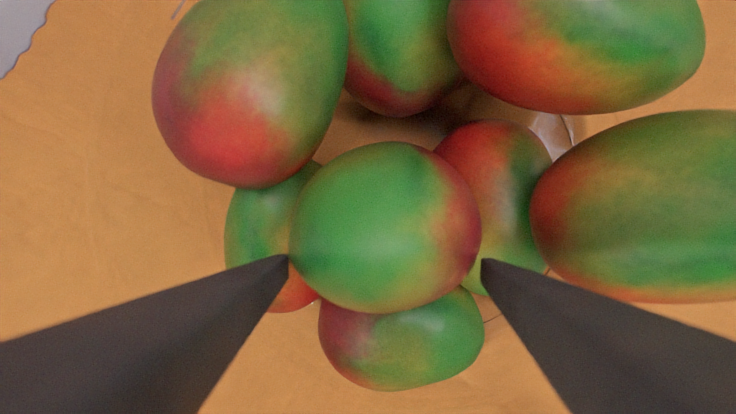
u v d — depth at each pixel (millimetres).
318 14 134
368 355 186
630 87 126
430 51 165
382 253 105
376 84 176
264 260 125
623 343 61
